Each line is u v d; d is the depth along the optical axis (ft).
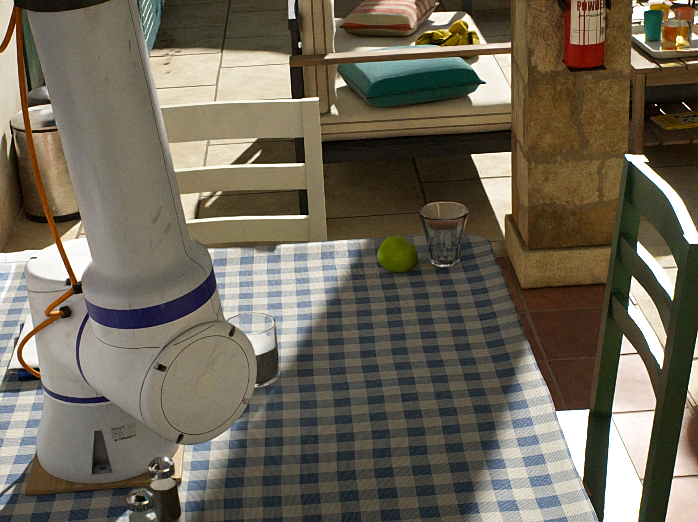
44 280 5.663
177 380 5.209
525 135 13.016
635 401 11.344
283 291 7.760
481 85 15.646
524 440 6.113
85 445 5.885
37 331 5.745
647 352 7.297
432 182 16.506
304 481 5.902
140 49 4.834
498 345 6.982
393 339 7.126
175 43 23.560
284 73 21.453
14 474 6.075
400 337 7.144
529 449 6.038
